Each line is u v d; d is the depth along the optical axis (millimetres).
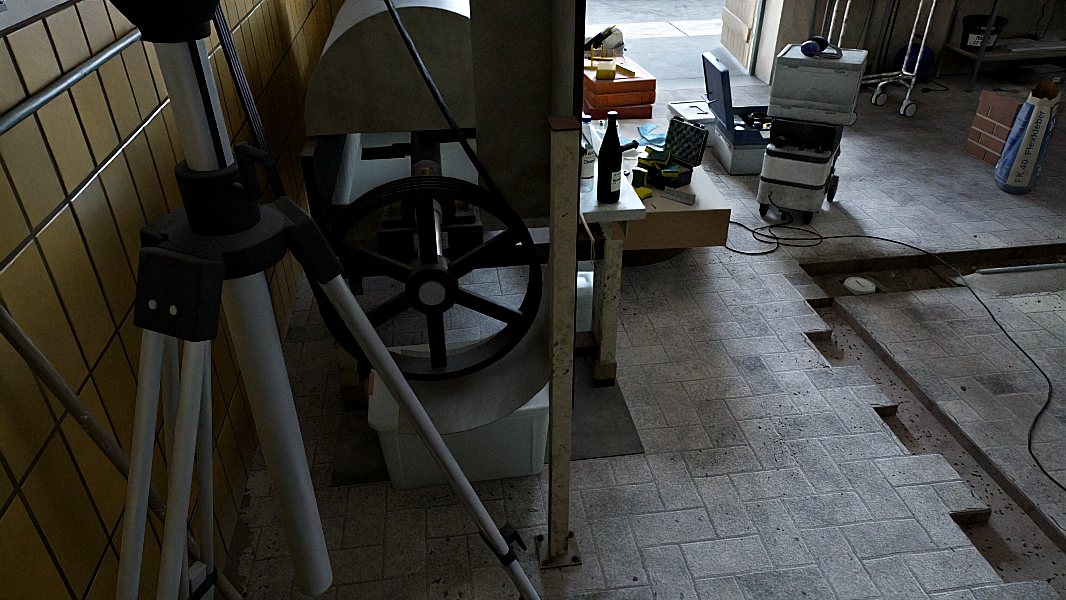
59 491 1278
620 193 2541
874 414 2632
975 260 3716
